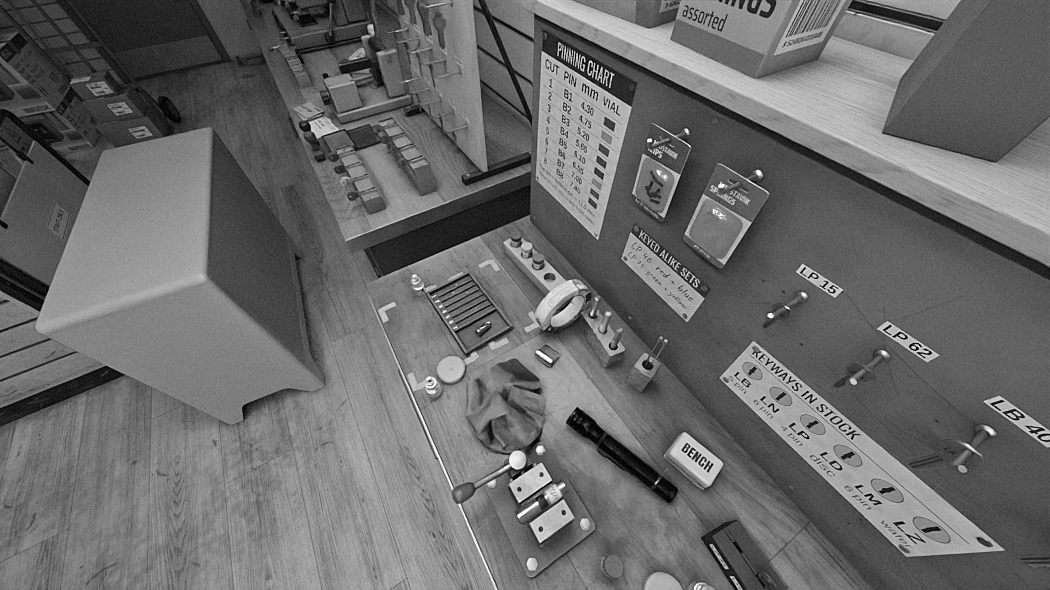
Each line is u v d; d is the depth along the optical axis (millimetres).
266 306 1280
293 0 1592
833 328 361
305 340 1532
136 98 2633
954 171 254
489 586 1133
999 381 272
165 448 1410
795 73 353
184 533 1238
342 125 1104
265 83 3403
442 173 941
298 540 1218
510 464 483
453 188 902
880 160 268
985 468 302
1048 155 262
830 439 416
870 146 275
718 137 381
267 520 1255
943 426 315
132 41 3324
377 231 825
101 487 1331
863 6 389
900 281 298
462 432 581
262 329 1181
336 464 1360
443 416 597
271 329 1246
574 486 530
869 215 298
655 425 580
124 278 960
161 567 1182
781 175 343
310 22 1511
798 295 375
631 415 591
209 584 1153
